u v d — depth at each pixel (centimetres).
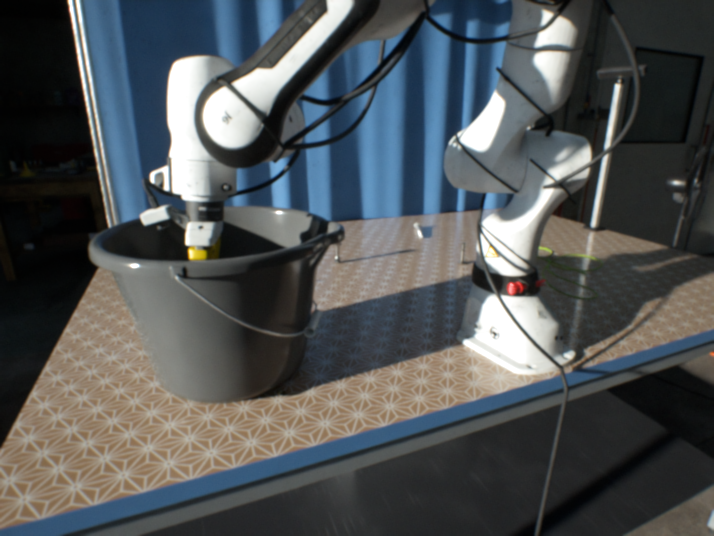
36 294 319.7
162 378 60.7
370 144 171.4
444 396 64.6
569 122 311.3
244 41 142.6
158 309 53.1
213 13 136.8
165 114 139.8
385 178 177.8
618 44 307.0
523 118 63.9
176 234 74.7
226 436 55.8
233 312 53.9
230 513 117.1
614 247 143.2
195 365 56.8
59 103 696.2
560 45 57.1
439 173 186.6
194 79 52.0
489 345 77.4
